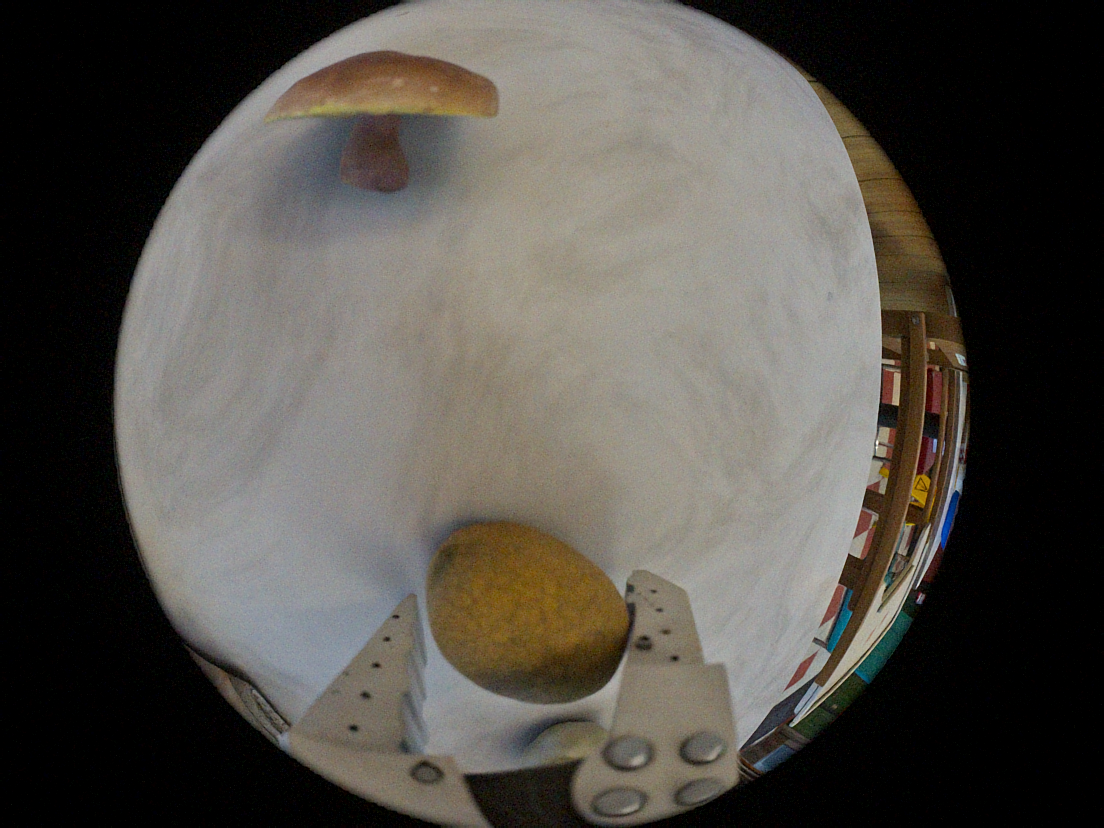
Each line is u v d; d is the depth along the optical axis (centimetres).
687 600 8.5
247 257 7.5
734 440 12.5
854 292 14.2
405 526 9.7
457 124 8.6
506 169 9.2
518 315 9.9
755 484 13.2
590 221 10.0
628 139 10.0
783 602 15.4
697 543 12.7
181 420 7.4
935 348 183.8
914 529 211.1
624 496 11.5
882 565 25.7
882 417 84.3
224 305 7.5
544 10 8.3
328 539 9.1
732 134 11.1
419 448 9.6
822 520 15.3
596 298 10.4
